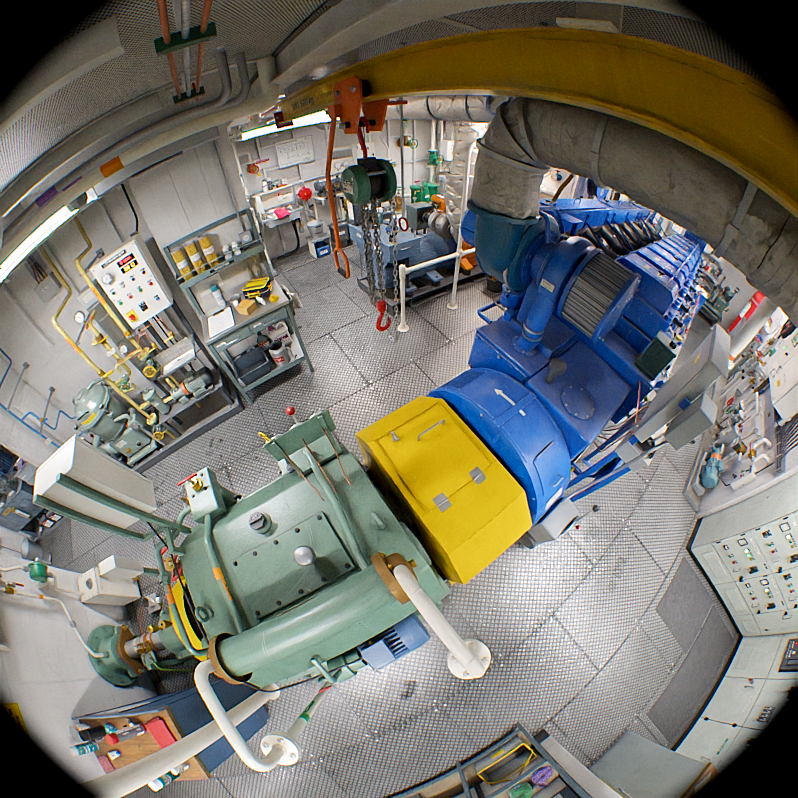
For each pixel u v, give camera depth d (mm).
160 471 2024
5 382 838
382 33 207
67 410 1589
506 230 1000
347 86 451
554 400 1290
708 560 1129
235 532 1050
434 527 1146
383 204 4451
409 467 1304
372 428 1587
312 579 938
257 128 1755
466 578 1145
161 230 1261
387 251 2358
